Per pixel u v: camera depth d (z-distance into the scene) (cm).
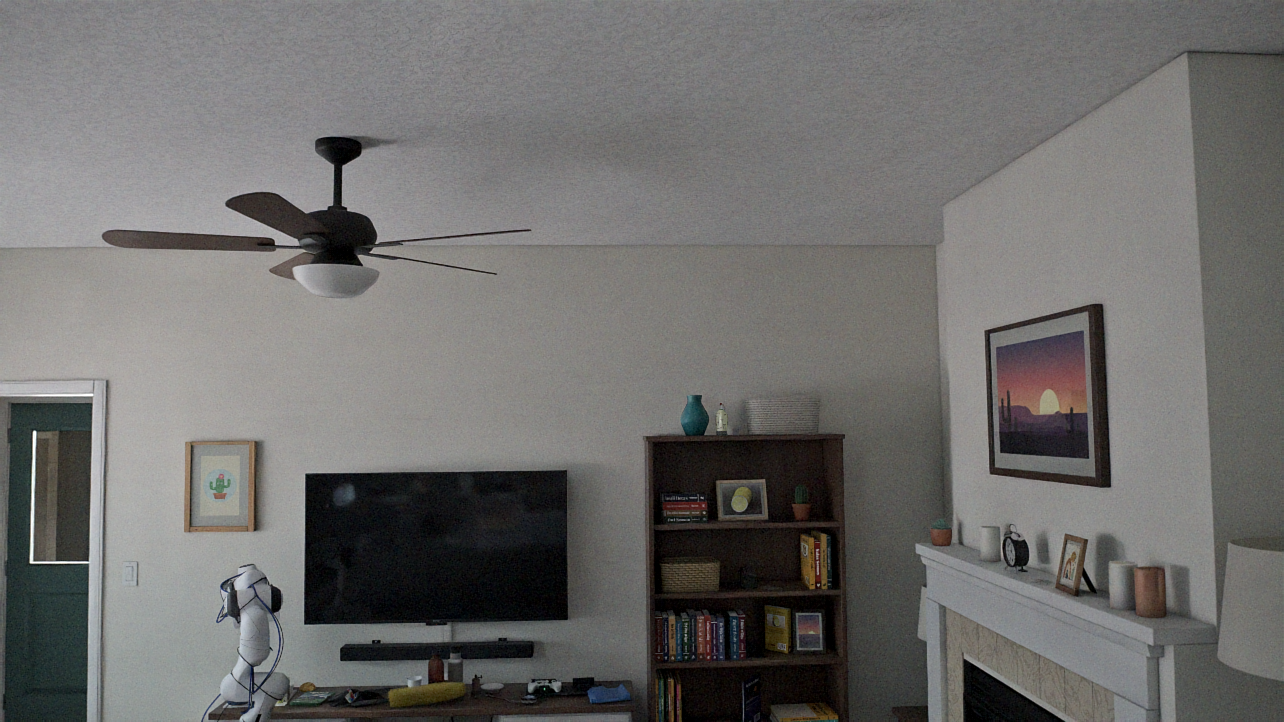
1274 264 218.8
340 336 447.6
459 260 453.3
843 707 418.3
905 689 450.8
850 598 452.4
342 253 280.8
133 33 205.1
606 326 455.0
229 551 437.8
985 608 308.0
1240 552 191.3
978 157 311.8
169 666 432.7
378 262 451.1
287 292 447.7
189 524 434.7
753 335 458.7
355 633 438.5
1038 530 299.7
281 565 438.7
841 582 421.4
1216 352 216.4
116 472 437.4
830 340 460.6
